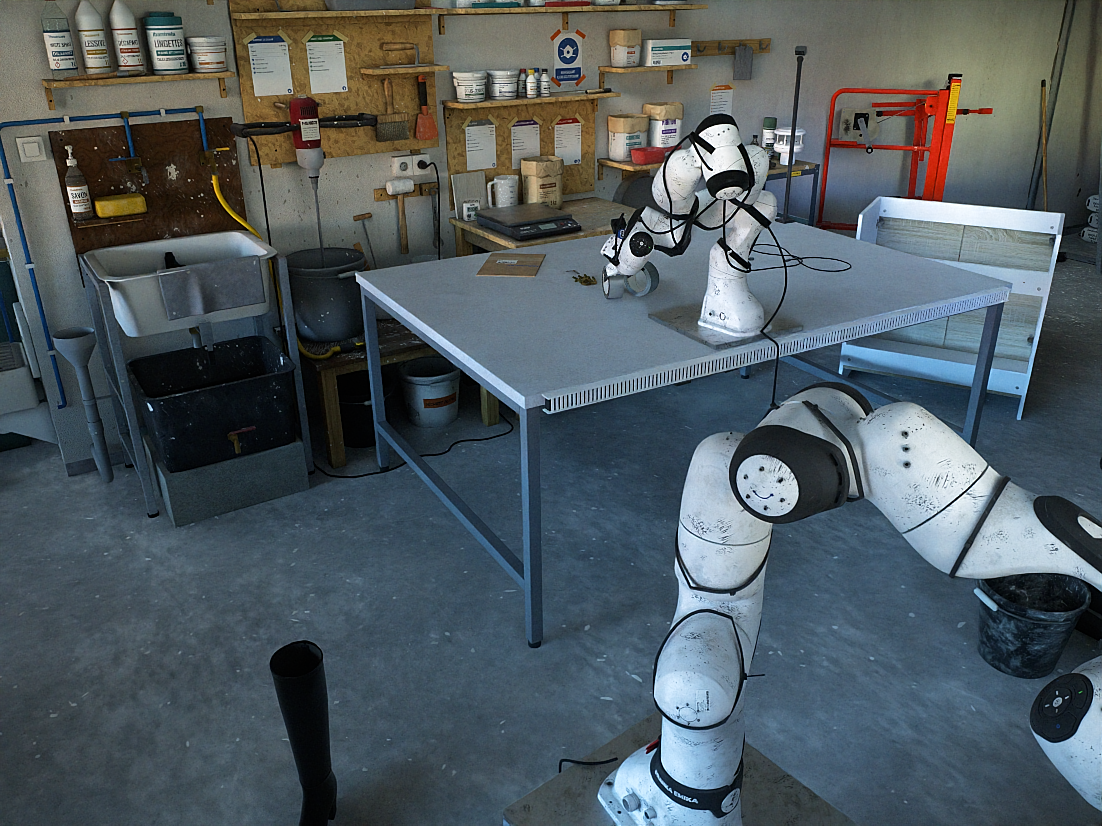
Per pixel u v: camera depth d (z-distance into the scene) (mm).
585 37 4151
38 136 3107
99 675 2543
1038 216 4042
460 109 3934
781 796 1379
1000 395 4242
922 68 5439
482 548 3114
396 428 3974
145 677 2535
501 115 4049
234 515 3323
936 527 886
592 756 1456
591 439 3861
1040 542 847
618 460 3688
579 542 3143
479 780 2197
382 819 2094
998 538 863
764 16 4661
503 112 4049
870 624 2723
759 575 1090
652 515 3300
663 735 1235
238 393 3197
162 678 2531
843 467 907
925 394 4259
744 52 4613
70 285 3361
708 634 1123
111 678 2532
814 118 5103
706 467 1039
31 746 2301
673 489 3470
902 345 4517
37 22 3023
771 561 3029
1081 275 6003
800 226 3895
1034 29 5887
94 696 2467
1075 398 4204
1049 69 6124
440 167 3993
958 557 884
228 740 2319
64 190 3225
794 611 2784
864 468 917
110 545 3146
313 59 3510
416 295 3053
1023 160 6326
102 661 2597
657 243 2636
